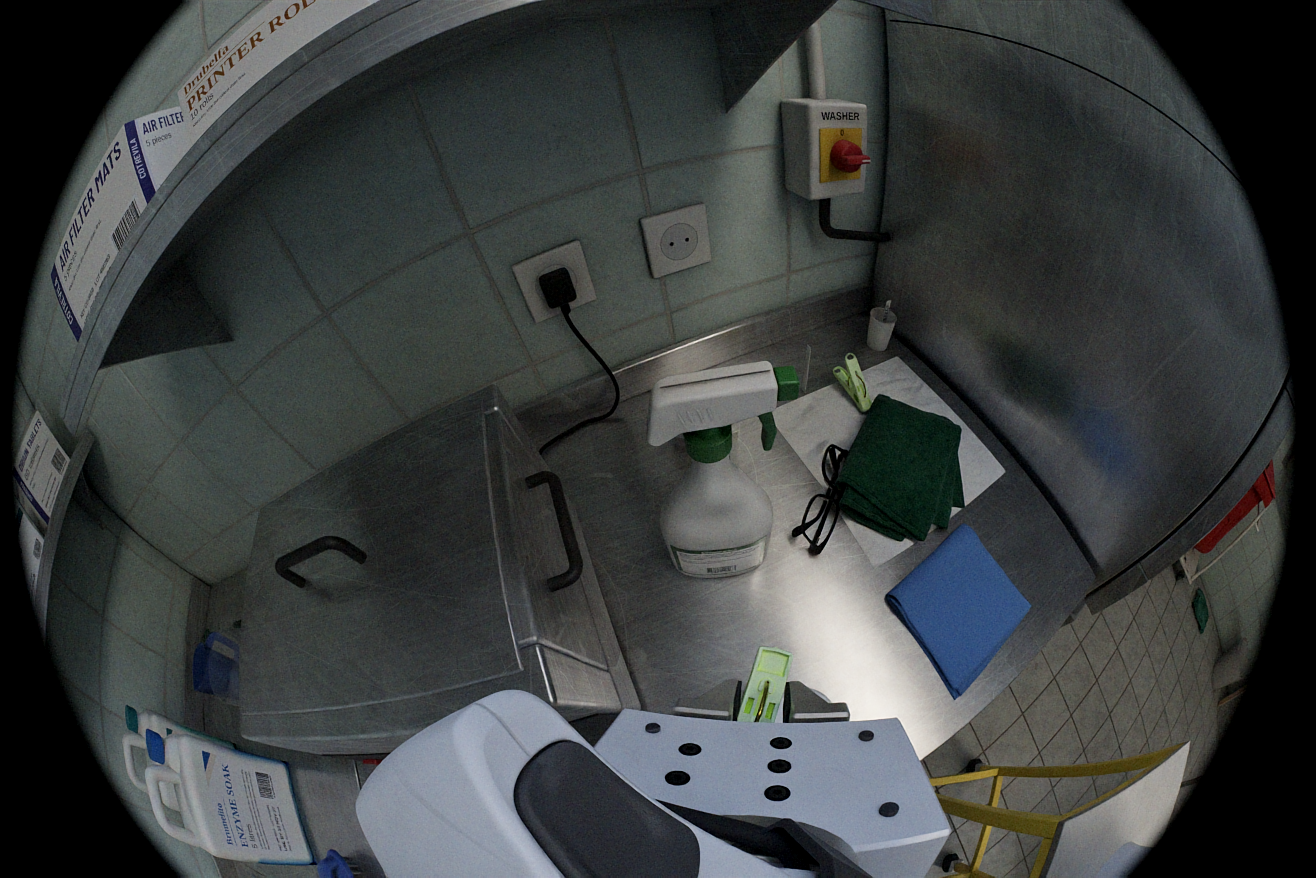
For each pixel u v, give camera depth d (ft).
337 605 0.699
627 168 1.252
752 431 1.770
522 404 1.873
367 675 0.590
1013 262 1.064
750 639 1.238
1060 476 1.141
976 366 1.507
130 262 0.187
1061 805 1.276
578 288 1.517
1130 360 0.654
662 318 1.810
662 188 1.354
